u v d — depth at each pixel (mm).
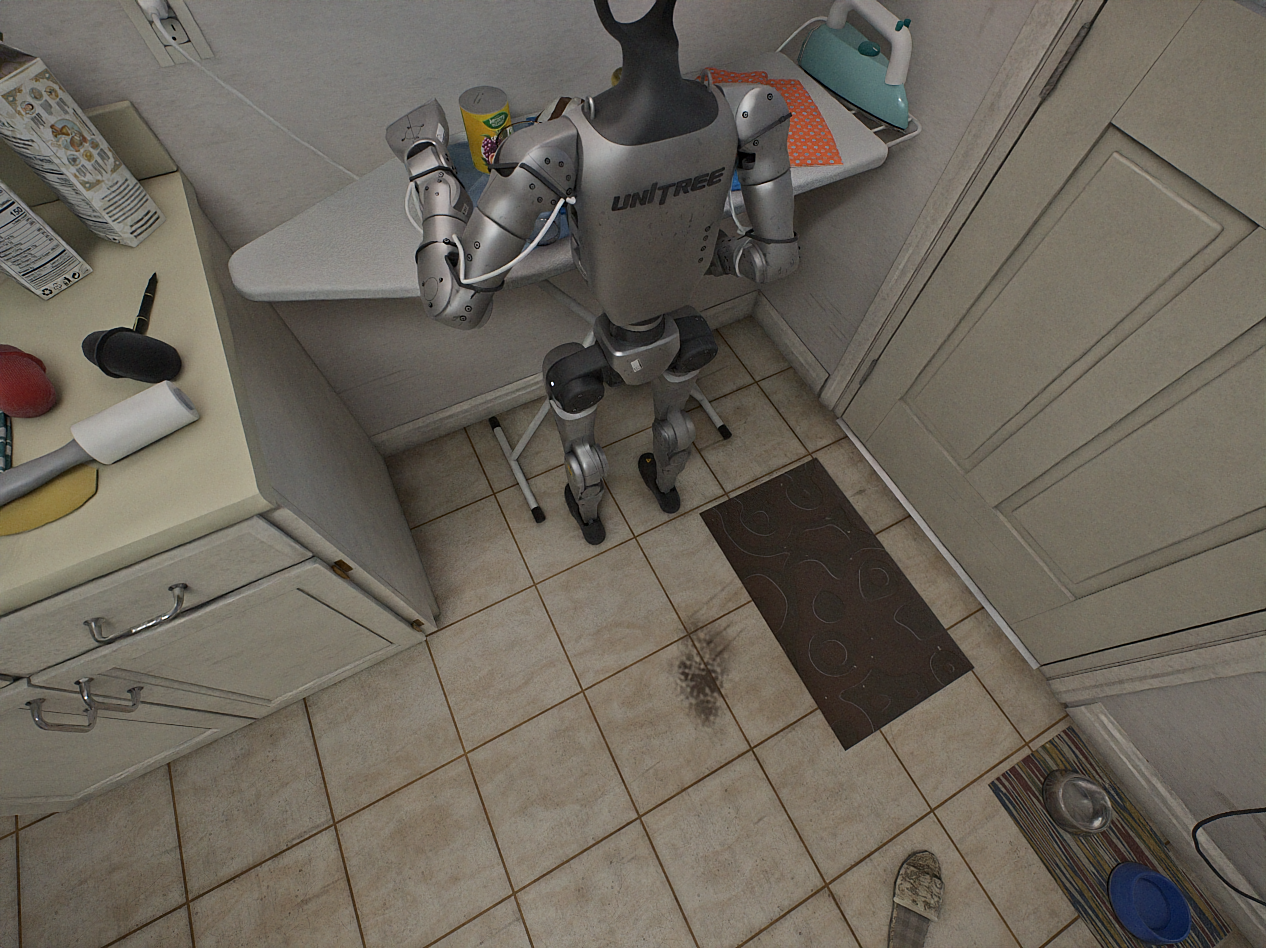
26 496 622
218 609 813
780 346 1926
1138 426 1039
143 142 837
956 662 1473
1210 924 1234
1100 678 1304
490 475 1683
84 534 611
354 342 1325
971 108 1063
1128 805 1336
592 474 1269
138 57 776
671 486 1610
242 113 879
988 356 1251
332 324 1258
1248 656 1003
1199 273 872
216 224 988
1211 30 750
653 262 768
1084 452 1150
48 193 833
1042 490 1273
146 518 622
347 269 850
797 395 1856
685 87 620
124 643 779
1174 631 1130
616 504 1653
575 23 998
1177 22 775
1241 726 1073
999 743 1392
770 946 1195
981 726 1409
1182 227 863
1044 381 1159
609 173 631
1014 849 1291
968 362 1304
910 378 1476
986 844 1293
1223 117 773
